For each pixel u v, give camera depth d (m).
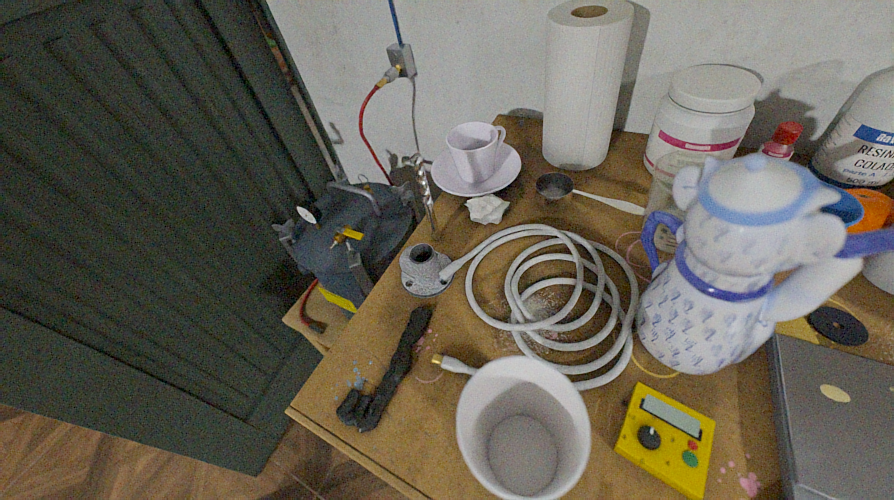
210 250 0.850
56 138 0.592
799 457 0.286
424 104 0.812
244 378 1.014
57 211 0.607
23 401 0.602
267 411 1.094
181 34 0.728
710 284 0.280
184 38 0.734
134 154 0.688
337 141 1.069
